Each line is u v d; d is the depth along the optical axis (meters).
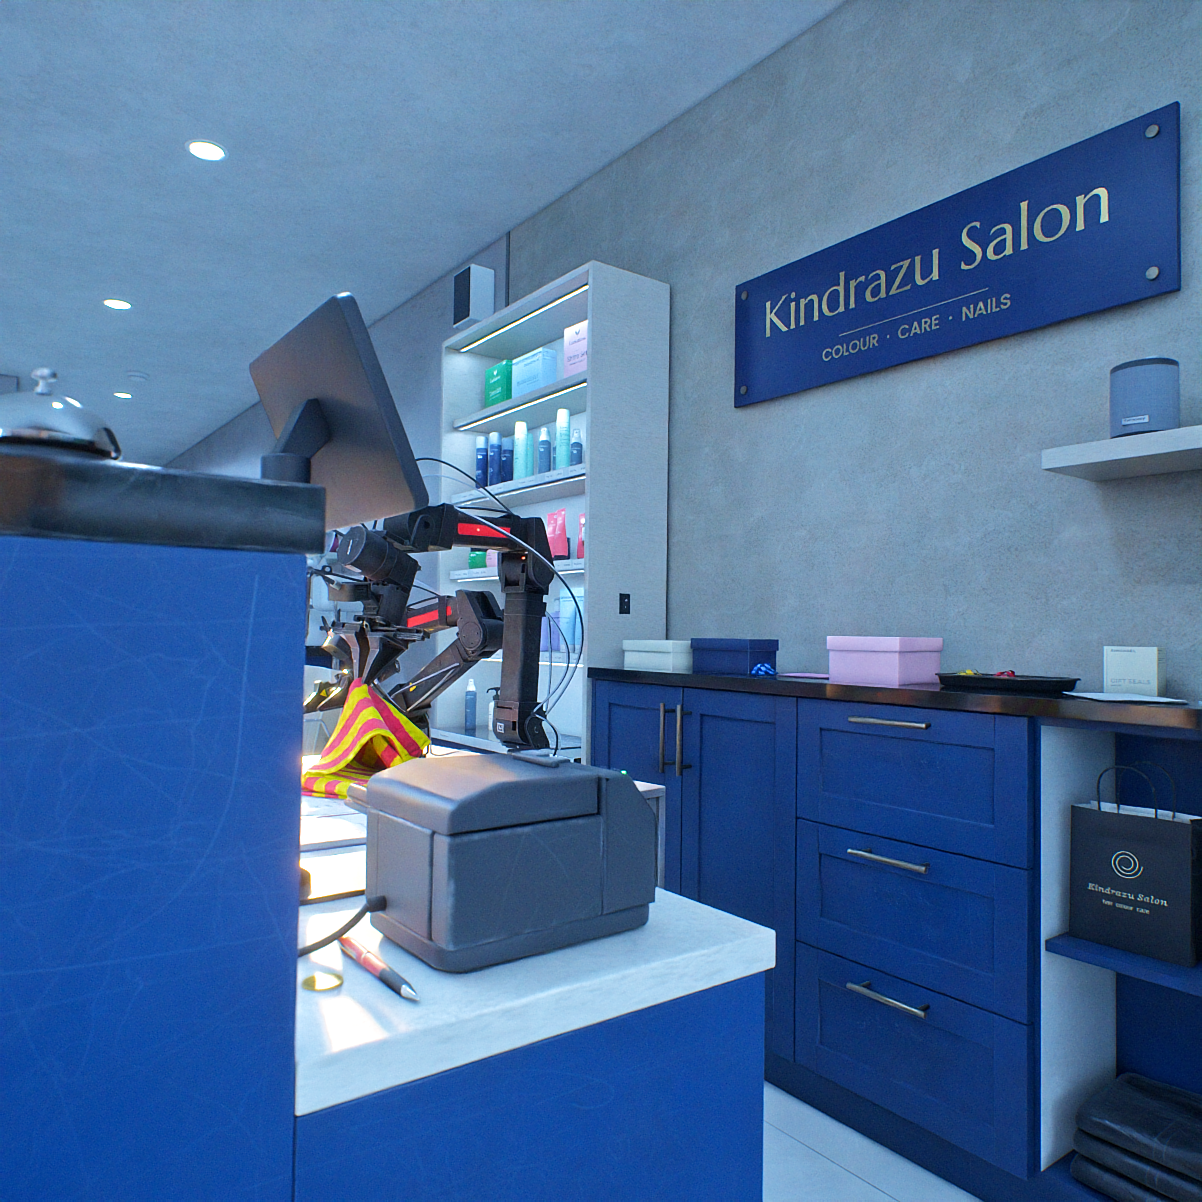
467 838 0.614
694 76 2.541
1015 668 1.838
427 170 3.083
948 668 1.959
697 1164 0.667
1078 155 1.729
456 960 0.611
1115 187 1.673
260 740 0.482
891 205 2.112
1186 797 1.562
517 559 1.523
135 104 2.716
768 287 2.371
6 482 0.415
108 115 2.777
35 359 5.356
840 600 2.198
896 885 1.691
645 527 2.656
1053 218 1.765
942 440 1.987
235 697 0.474
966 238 1.914
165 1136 0.451
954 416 1.965
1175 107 1.595
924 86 2.049
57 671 0.426
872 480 2.133
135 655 0.446
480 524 1.428
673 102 2.667
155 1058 0.449
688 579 2.644
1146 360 1.517
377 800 0.696
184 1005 0.457
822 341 2.220
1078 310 1.721
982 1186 1.583
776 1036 1.908
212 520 0.469
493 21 2.323
